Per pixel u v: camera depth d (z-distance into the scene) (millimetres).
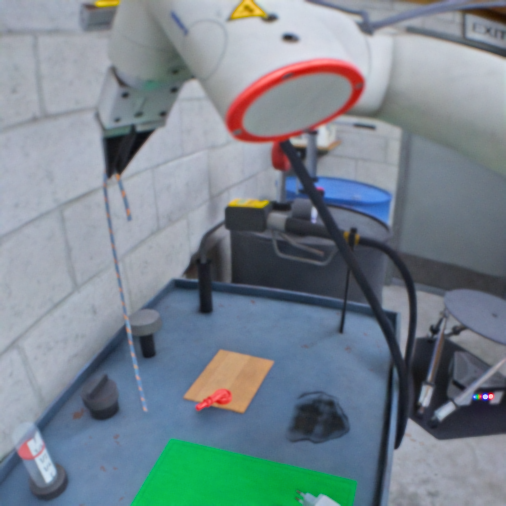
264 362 923
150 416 821
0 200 568
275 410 823
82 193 765
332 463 729
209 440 773
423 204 2569
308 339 992
